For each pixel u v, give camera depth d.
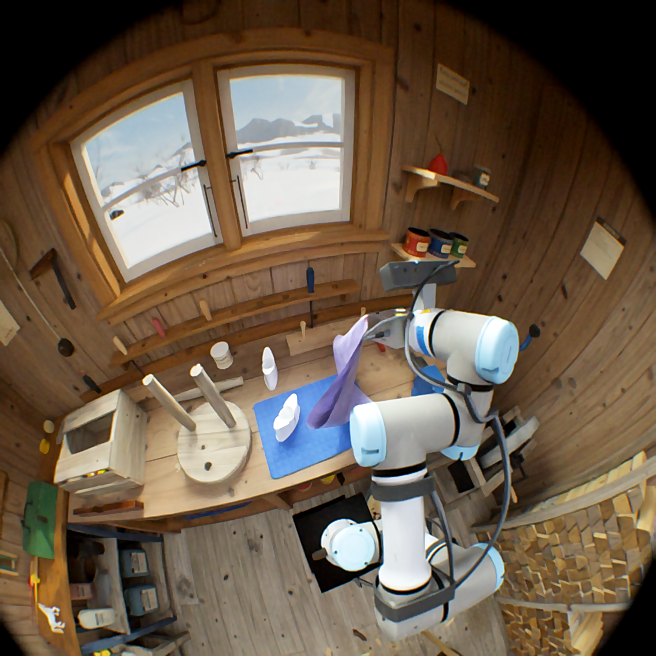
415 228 0.657
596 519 0.256
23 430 0.467
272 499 0.833
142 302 0.578
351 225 0.693
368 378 0.774
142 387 0.772
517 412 0.914
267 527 1.245
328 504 1.312
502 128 0.303
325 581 0.470
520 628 0.465
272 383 0.737
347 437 0.653
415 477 0.183
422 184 0.489
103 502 0.507
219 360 0.779
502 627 0.622
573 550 0.329
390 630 0.143
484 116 0.287
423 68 0.195
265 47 0.147
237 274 0.654
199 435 0.625
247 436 0.624
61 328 0.462
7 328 0.272
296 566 1.108
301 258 0.685
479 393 0.185
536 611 0.409
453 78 0.196
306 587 1.032
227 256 0.572
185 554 1.105
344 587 1.023
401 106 0.320
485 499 1.215
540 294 0.659
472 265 0.703
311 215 0.652
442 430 0.194
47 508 0.389
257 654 0.760
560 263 0.484
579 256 0.367
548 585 0.407
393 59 0.187
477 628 0.692
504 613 0.648
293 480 0.591
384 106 0.317
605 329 0.333
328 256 0.708
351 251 0.714
